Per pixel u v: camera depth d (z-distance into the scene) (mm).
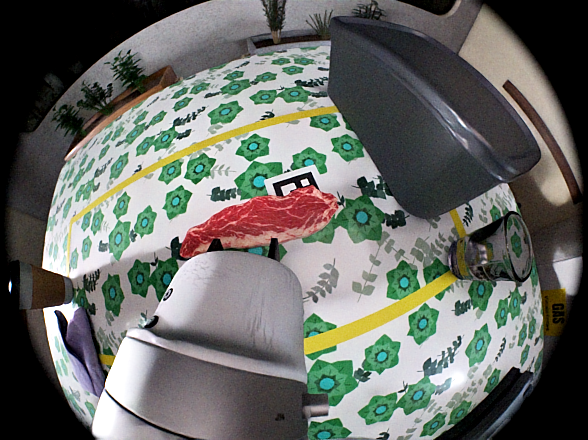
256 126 186
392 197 156
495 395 64
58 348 91
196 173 170
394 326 121
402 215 150
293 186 161
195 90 225
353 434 88
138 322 123
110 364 103
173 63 406
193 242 138
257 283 69
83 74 216
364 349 117
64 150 381
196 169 172
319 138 178
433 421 80
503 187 159
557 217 268
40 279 74
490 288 121
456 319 116
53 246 150
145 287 135
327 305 130
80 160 209
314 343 121
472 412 68
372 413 95
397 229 146
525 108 291
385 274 135
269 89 211
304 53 252
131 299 130
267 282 72
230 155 175
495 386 76
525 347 82
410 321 121
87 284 133
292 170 166
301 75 222
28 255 359
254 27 392
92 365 83
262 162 170
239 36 410
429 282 130
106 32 558
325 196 147
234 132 185
